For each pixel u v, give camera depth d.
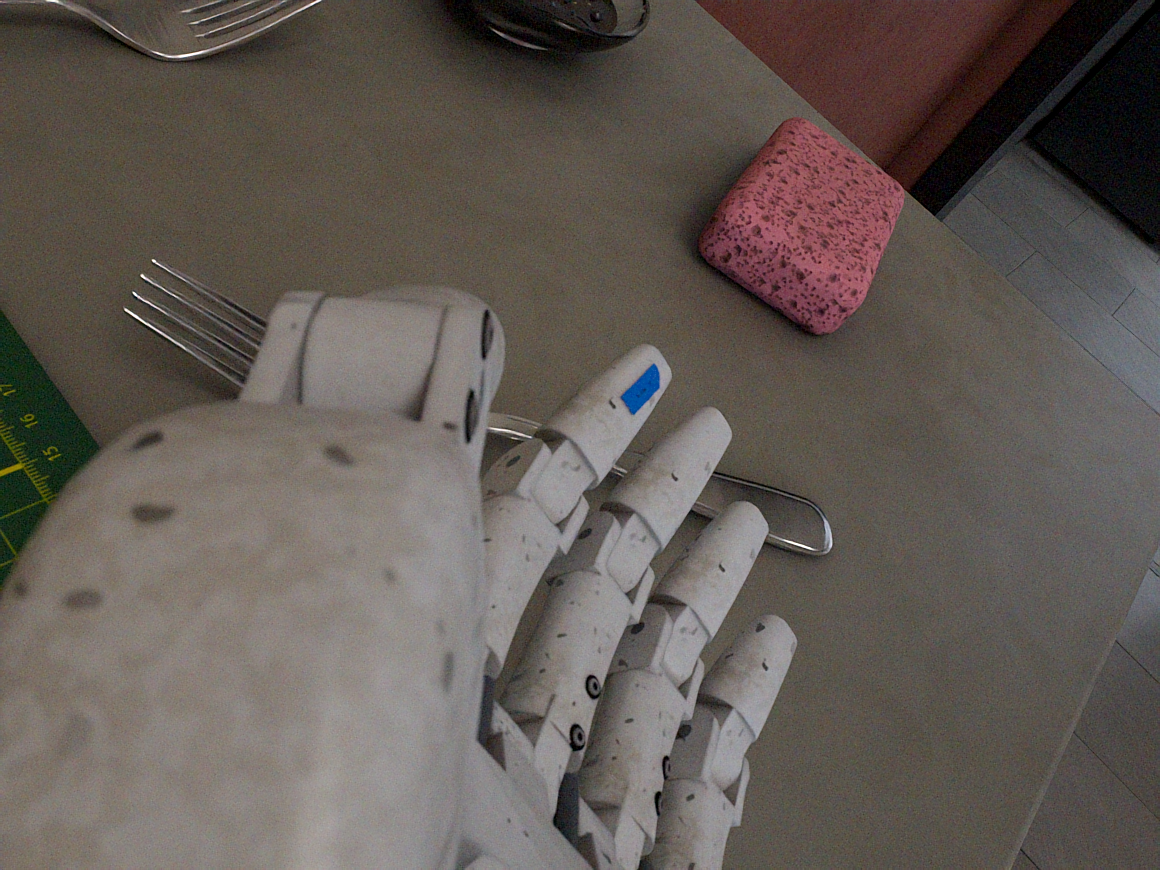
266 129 0.267
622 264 0.297
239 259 0.233
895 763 0.220
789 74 1.088
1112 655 1.679
